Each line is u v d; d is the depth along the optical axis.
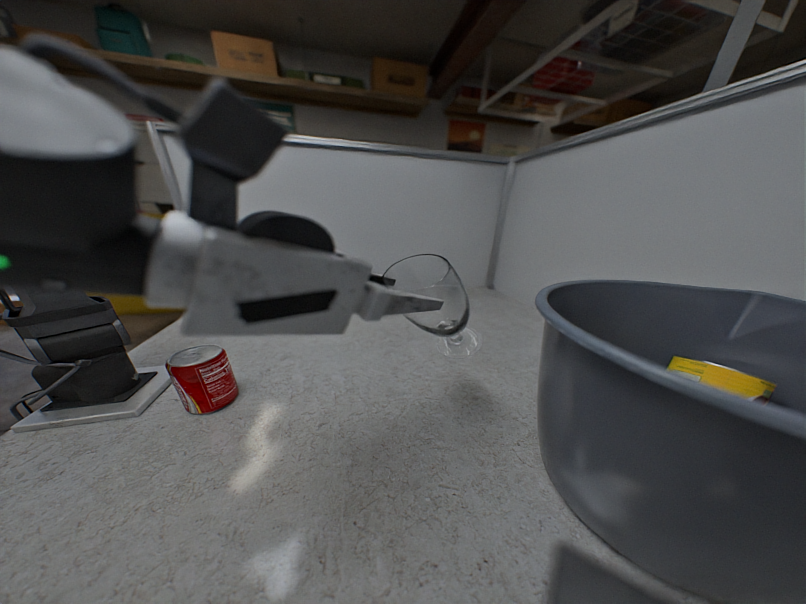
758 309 0.297
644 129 0.527
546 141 2.957
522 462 0.319
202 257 0.109
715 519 0.149
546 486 0.291
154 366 0.472
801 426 0.102
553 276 0.784
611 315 0.352
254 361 0.518
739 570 0.158
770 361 0.281
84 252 0.107
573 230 0.705
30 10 1.731
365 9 1.714
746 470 0.129
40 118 0.074
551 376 0.238
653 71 1.498
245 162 0.097
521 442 0.347
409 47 2.087
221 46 1.810
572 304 0.332
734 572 0.161
